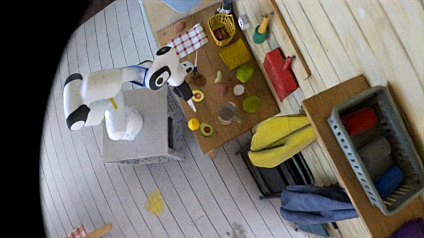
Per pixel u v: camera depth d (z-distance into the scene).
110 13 1.605
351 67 0.846
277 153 1.278
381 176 0.795
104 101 0.805
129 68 0.821
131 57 1.810
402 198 0.778
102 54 1.638
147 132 1.264
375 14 0.639
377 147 0.772
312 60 1.020
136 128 1.190
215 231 2.233
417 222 0.867
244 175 2.355
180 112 1.895
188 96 1.109
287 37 1.037
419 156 0.778
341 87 0.786
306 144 1.178
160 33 1.257
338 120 0.675
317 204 1.230
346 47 0.809
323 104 0.763
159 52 0.879
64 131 1.477
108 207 1.756
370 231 0.827
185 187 2.118
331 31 0.823
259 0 1.107
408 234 0.838
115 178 1.798
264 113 1.582
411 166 0.867
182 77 1.025
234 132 1.507
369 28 0.686
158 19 1.138
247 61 1.514
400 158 0.825
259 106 1.500
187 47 1.346
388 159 0.849
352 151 0.691
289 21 0.995
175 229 2.067
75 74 0.570
